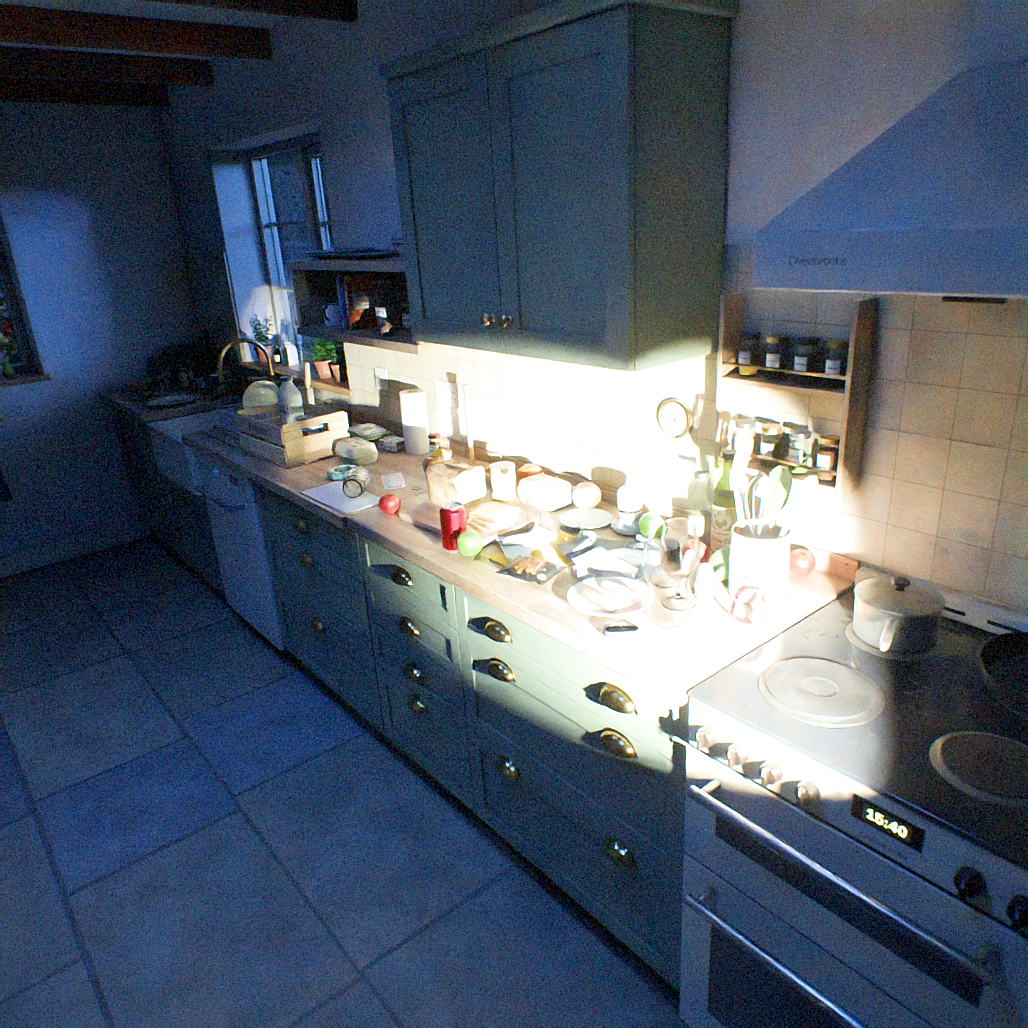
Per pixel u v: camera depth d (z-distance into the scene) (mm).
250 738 2837
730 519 1796
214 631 3615
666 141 1577
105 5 2661
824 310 1625
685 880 1538
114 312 4392
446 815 2414
